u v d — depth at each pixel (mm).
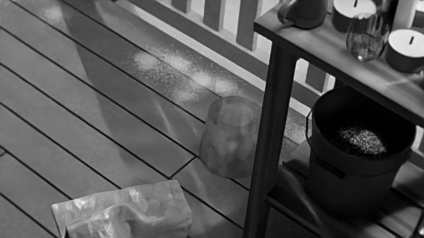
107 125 2685
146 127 2691
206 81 2845
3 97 2733
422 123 1746
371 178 2098
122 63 2875
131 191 2493
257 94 2823
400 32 1845
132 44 2945
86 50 2905
